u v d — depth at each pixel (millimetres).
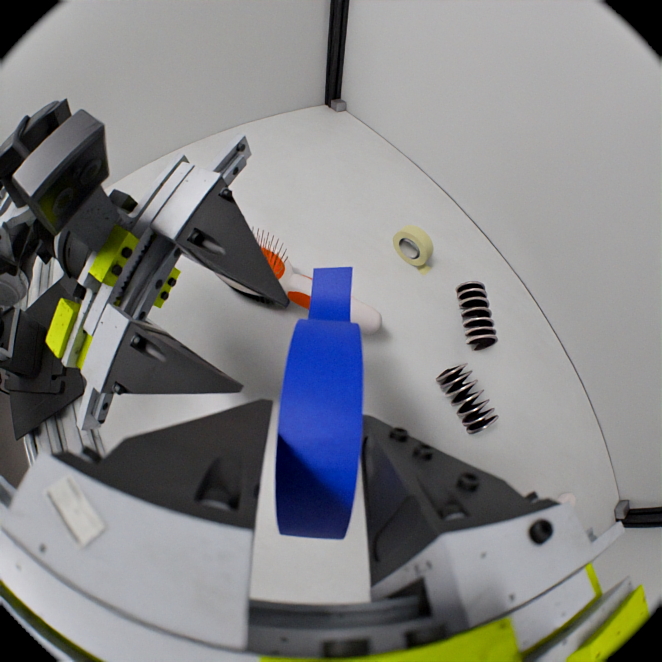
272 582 238
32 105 144
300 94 528
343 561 255
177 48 276
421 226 429
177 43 265
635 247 184
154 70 293
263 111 531
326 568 250
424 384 337
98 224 103
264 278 139
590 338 307
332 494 77
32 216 92
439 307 377
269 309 363
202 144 504
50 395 259
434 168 458
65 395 263
